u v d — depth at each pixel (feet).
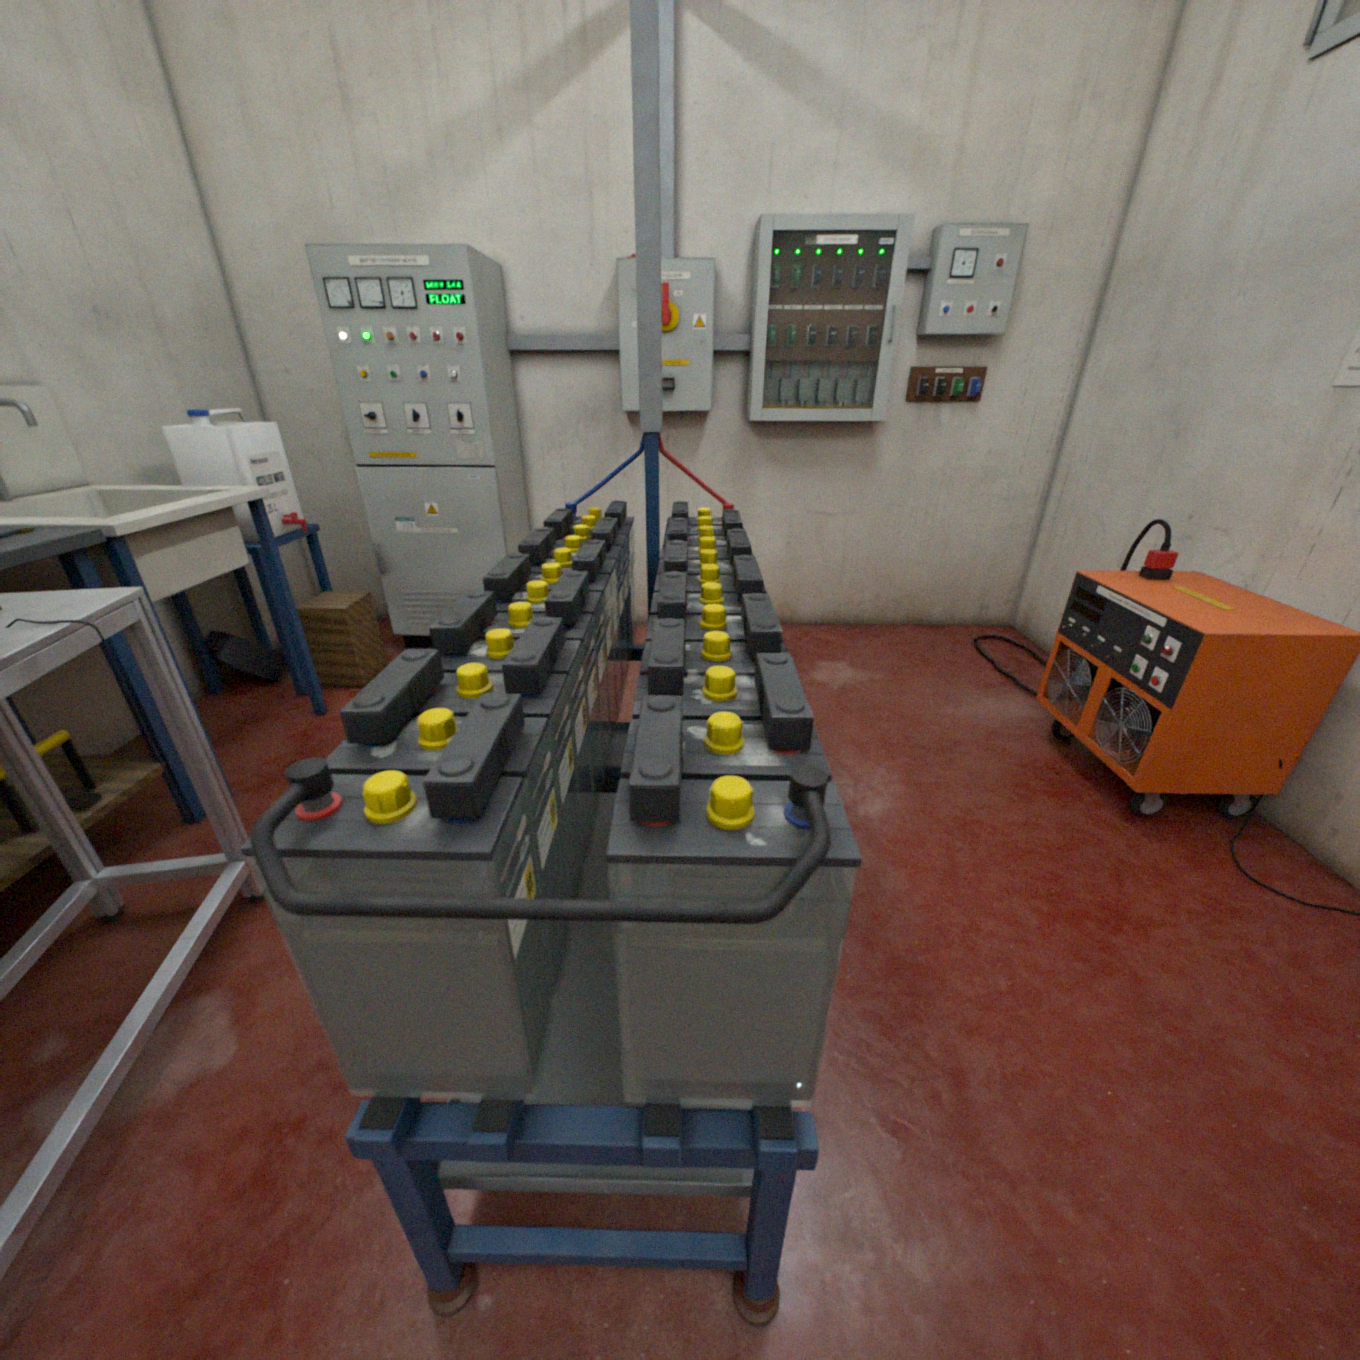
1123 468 7.887
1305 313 5.568
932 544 9.956
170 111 7.548
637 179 4.534
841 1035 3.918
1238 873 5.226
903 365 8.765
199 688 8.105
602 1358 2.619
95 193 6.615
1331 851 5.287
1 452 5.682
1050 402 8.947
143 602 3.806
